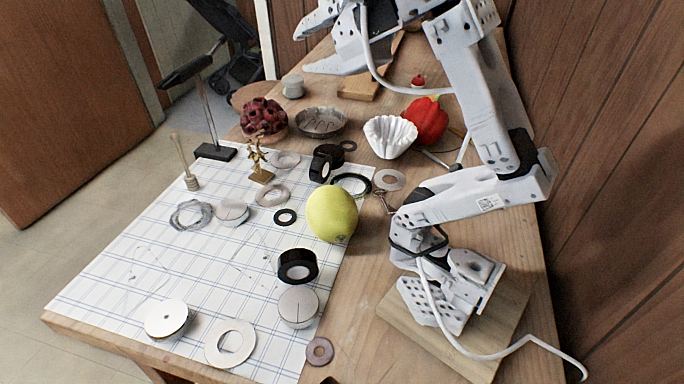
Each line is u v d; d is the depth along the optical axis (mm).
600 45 486
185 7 2466
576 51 571
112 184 1838
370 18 250
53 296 1334
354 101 838
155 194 1778
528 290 425
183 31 2492
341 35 284
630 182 355
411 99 846
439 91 306
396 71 975
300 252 425
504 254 488
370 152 677
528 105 800
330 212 459
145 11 2151
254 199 574
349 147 690
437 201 316
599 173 421
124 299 433
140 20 2129
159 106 2277
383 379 364
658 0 368
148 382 1102
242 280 456
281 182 607
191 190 586
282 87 897
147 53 2226
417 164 647
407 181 610
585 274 407
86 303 430
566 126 552
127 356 407
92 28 1709
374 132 670
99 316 417
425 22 238
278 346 390
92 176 1861
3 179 1465
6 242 1538
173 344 392
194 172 628
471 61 235
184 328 395
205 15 2101
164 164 1971
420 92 309
